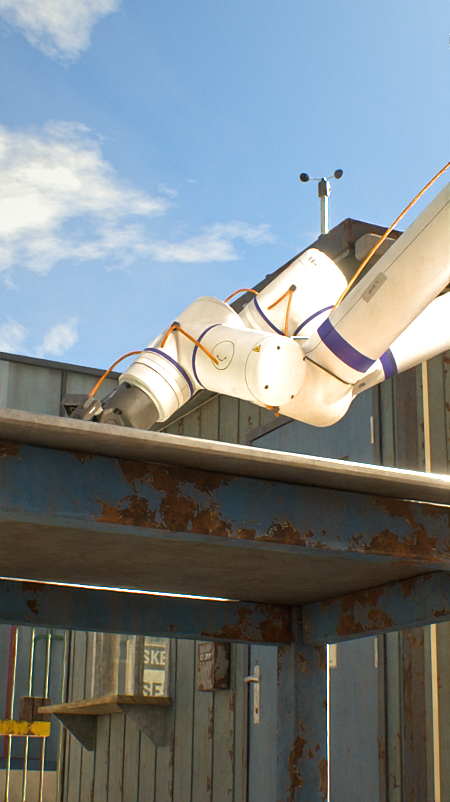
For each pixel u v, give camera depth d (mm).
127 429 1023
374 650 4186
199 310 1834
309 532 1133
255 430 5276
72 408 1818
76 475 1046
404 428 4242
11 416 980
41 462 1035
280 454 1083
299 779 1775
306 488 1145
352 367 1798
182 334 1803
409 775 3896
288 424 5033
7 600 1667
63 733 6838
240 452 1065
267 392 1691
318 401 1818
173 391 1780
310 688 1824
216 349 1742
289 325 2143
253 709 4923
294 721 1801
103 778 6242
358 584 1677
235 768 4985
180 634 1768
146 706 5659
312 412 1830
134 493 1065
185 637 1789
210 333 1769
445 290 4503
